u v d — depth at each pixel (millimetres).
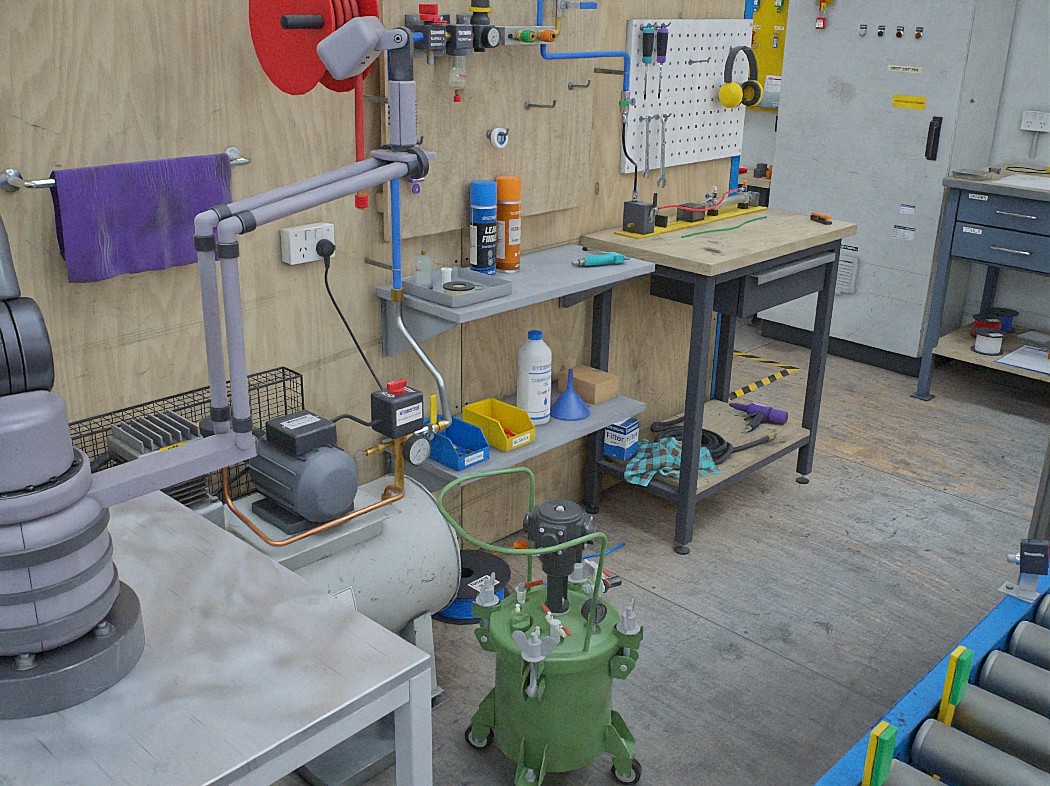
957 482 3554
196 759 965
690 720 2361
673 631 2689
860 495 3446
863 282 4535
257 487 2161
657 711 2388
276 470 2083
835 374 4544
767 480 3537
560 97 2696
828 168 4517
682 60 3078
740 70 3303
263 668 1097
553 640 1925
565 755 2062
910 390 4379
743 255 2796
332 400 2497
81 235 1864
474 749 2255
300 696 1055
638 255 2855
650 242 2916
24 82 1811
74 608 1028
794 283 3134
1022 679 1137
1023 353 4149
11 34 1776
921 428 3994
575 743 2058
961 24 3986
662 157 3080
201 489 1959
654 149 3095
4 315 956
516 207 2589
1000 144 4411
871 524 3258
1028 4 4201
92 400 2059
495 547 1804
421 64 2347
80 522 1016
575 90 2729
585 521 1978
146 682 1070
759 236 3021
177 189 1976
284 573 1275
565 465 3229
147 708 1032
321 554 2123
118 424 2113
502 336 2867
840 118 4423
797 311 4799
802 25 4438
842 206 4516
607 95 2913
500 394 2925
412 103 1235
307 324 2385
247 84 2118
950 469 3651
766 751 2269
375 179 1202
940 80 4094
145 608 1196
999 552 3109
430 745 1166
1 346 944
